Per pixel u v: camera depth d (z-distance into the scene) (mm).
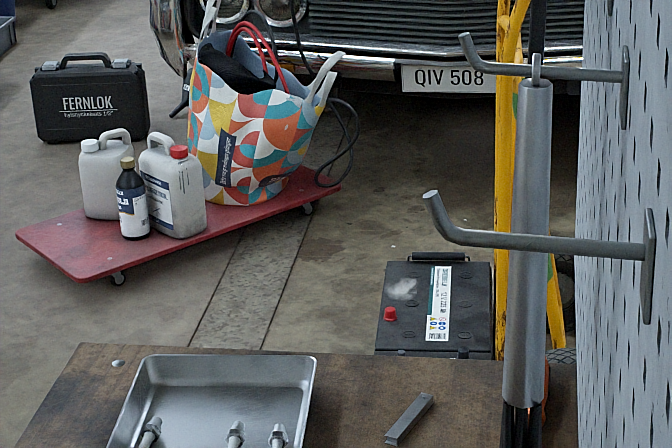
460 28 4009
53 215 4281
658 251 426
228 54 4130
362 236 4043
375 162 4563
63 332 3588
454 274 3320
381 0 4238
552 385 1612
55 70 4731
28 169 4641
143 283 3826
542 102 613
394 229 4078
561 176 4387
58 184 4509
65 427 1575
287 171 4026
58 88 4736
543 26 778
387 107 5044
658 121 439
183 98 5053
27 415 3226
